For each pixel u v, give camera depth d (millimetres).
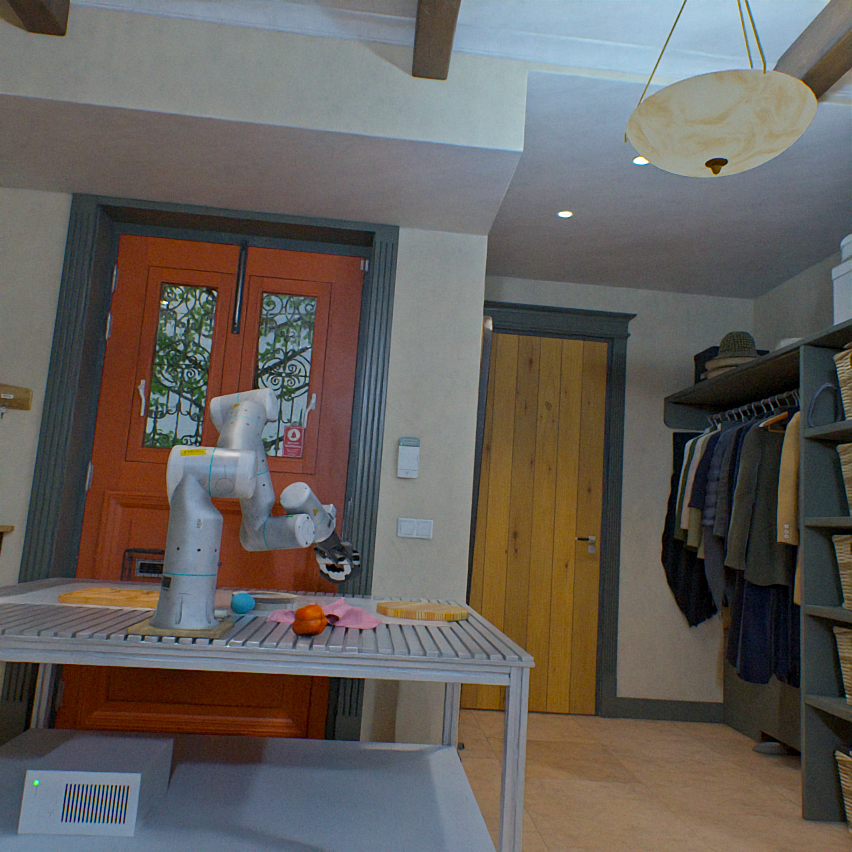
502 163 2756
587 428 4796
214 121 2603
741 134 1937
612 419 4795
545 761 3571
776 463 3868
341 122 2616
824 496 3229
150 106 2563
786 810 3139
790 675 3820
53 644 1662
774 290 4760
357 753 2713
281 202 3226
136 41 2589
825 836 2884
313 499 2275
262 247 3518
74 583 2689
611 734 4155
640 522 4745
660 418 4847
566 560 4672
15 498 3110
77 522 3282
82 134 2762
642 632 4655
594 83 2758
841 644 2980
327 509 2377
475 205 3124
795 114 1918
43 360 3194
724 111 1889
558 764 3539
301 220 3349
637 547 4722
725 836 2806
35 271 3240
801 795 3348
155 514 3326
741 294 4919
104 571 3256
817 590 3172
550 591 4638
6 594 2266
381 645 1760
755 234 3976
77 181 3163
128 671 3226
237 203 3268
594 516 4724
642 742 4035
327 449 3418
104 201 3282
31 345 3198
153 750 2121
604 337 4872
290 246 3528
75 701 3186
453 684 2930
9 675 2997
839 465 3253
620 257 4417
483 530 4652
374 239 3392
